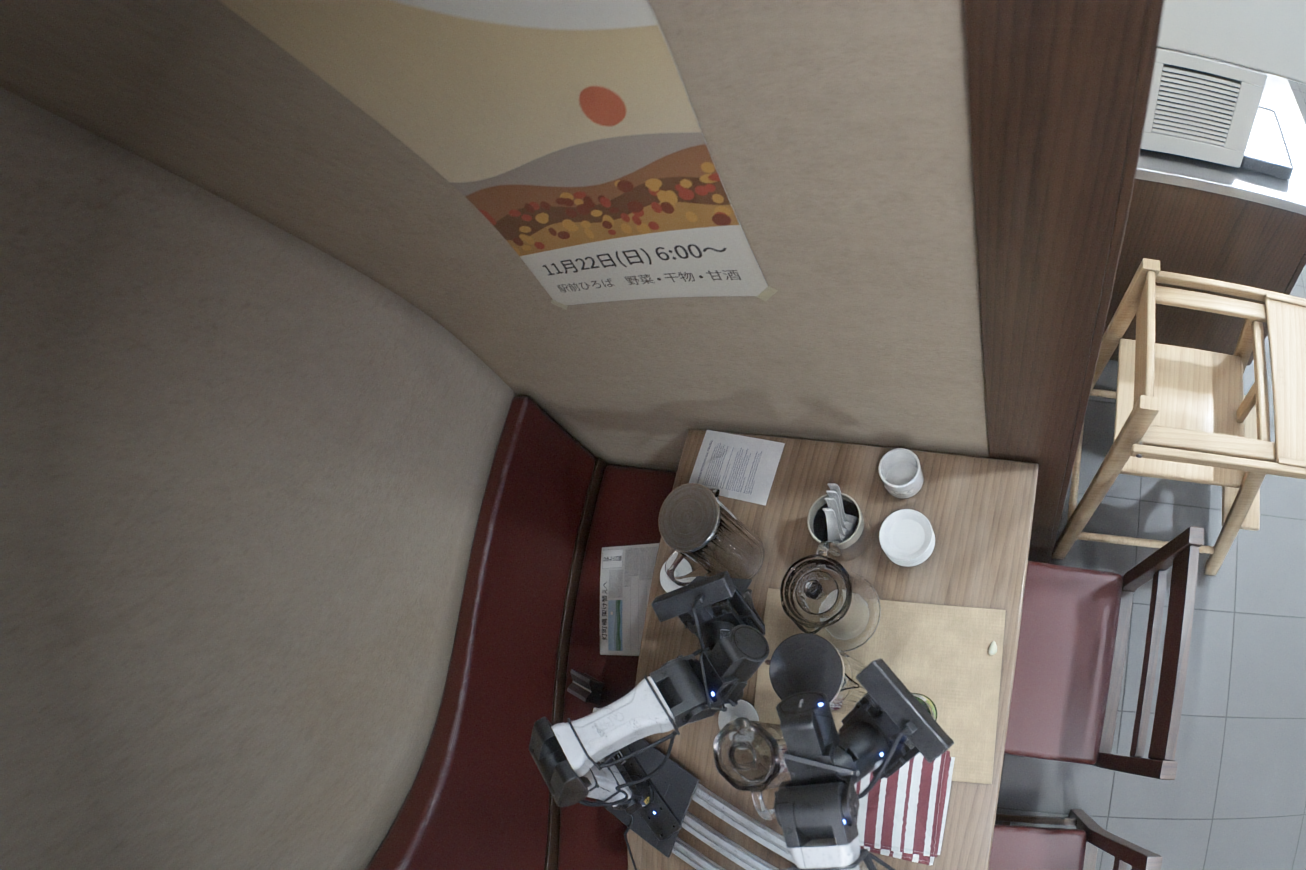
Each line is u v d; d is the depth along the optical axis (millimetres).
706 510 1000
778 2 406
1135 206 1475
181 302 680
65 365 637
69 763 678
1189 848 1677
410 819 914
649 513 1560
